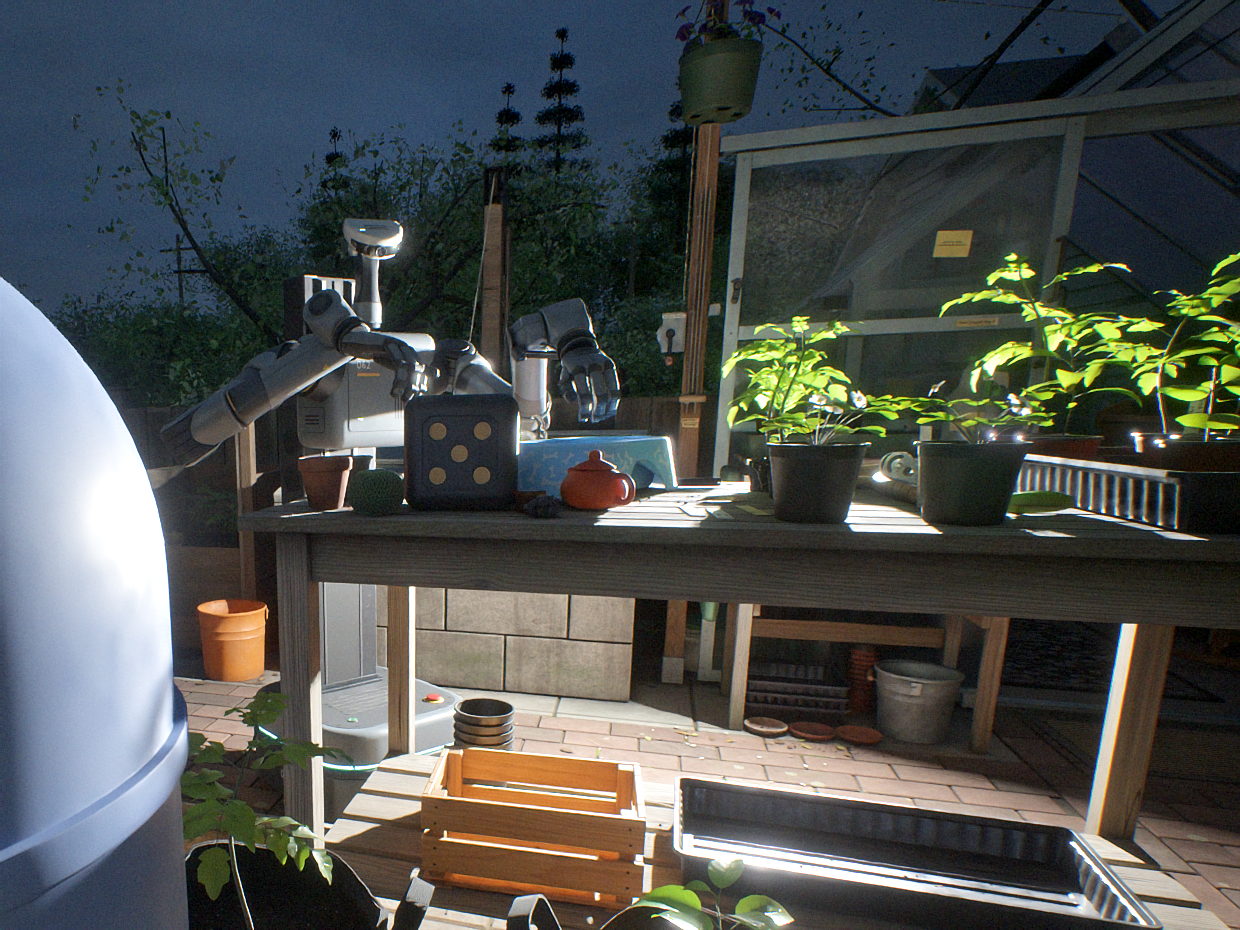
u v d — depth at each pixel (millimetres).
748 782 2183
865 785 2153
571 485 1127
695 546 992
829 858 1310
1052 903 1183
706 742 2444
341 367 1797
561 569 1050
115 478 446
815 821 1392
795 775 2217
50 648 388
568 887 1195
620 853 1173
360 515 1133
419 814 1482
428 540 1099
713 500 1200
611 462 1229
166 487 3863
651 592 1019
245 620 3033
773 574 970
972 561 903
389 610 1693
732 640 2782
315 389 1796
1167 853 1806
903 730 2415
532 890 1220
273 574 3527
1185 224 3611
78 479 413
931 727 2384
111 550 428
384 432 1888
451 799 1220
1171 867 1752
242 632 3039
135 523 459
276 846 907
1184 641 3332
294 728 1208
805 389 1140
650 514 1082
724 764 2293
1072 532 873
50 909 402
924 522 964
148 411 4283
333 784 1914
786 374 1337
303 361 1519
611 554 1026
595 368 1316
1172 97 2230
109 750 431
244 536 3298
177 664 3306
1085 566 871
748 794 1426
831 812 1381
